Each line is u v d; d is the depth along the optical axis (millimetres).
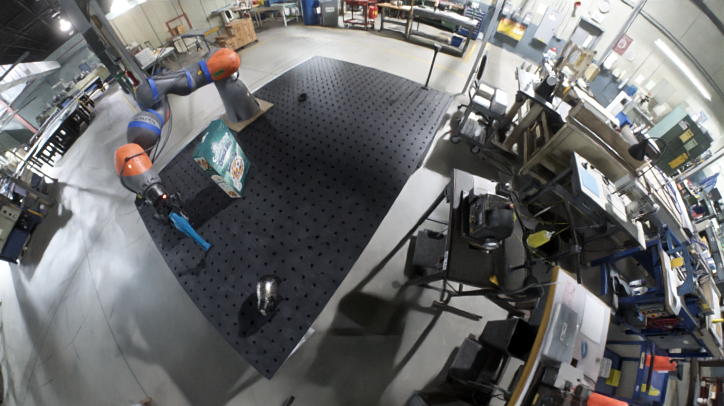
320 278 664
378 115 1058
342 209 787
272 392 1044
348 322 1303
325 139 971
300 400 1024
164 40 4691
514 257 748
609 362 605
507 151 2066
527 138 1955
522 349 943
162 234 741
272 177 869
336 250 711
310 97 1163
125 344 1062
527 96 1377
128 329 1139
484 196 718
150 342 1120
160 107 614
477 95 1688
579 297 608
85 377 753
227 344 1198
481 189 783
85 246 1518
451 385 1030
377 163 892
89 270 1370
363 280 1446
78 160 2510
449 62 3272
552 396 353
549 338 538
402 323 1285
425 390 1033
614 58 1995
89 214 1765
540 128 1805
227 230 759
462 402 951
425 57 3322
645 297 531
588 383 384
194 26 5305
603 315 526
